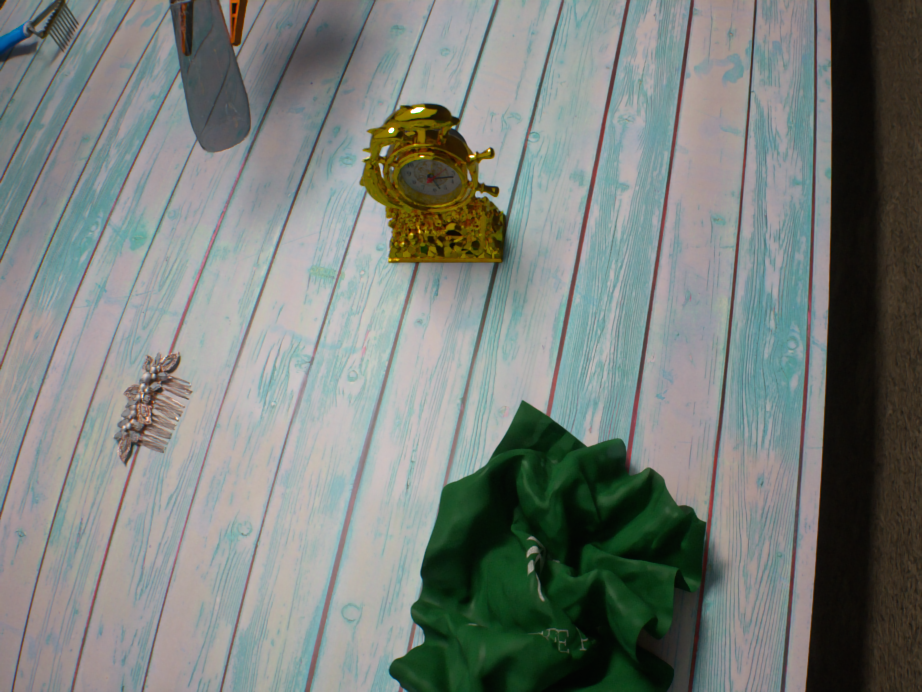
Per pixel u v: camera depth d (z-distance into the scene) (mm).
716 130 792
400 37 839
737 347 702
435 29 843
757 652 607
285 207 754
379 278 724
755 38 843
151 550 628
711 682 599
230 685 591
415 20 849
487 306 714
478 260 729
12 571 616
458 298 717
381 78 816
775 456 666
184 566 624
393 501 648
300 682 594
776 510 649
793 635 612
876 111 1010
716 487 656
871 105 1043
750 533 642
